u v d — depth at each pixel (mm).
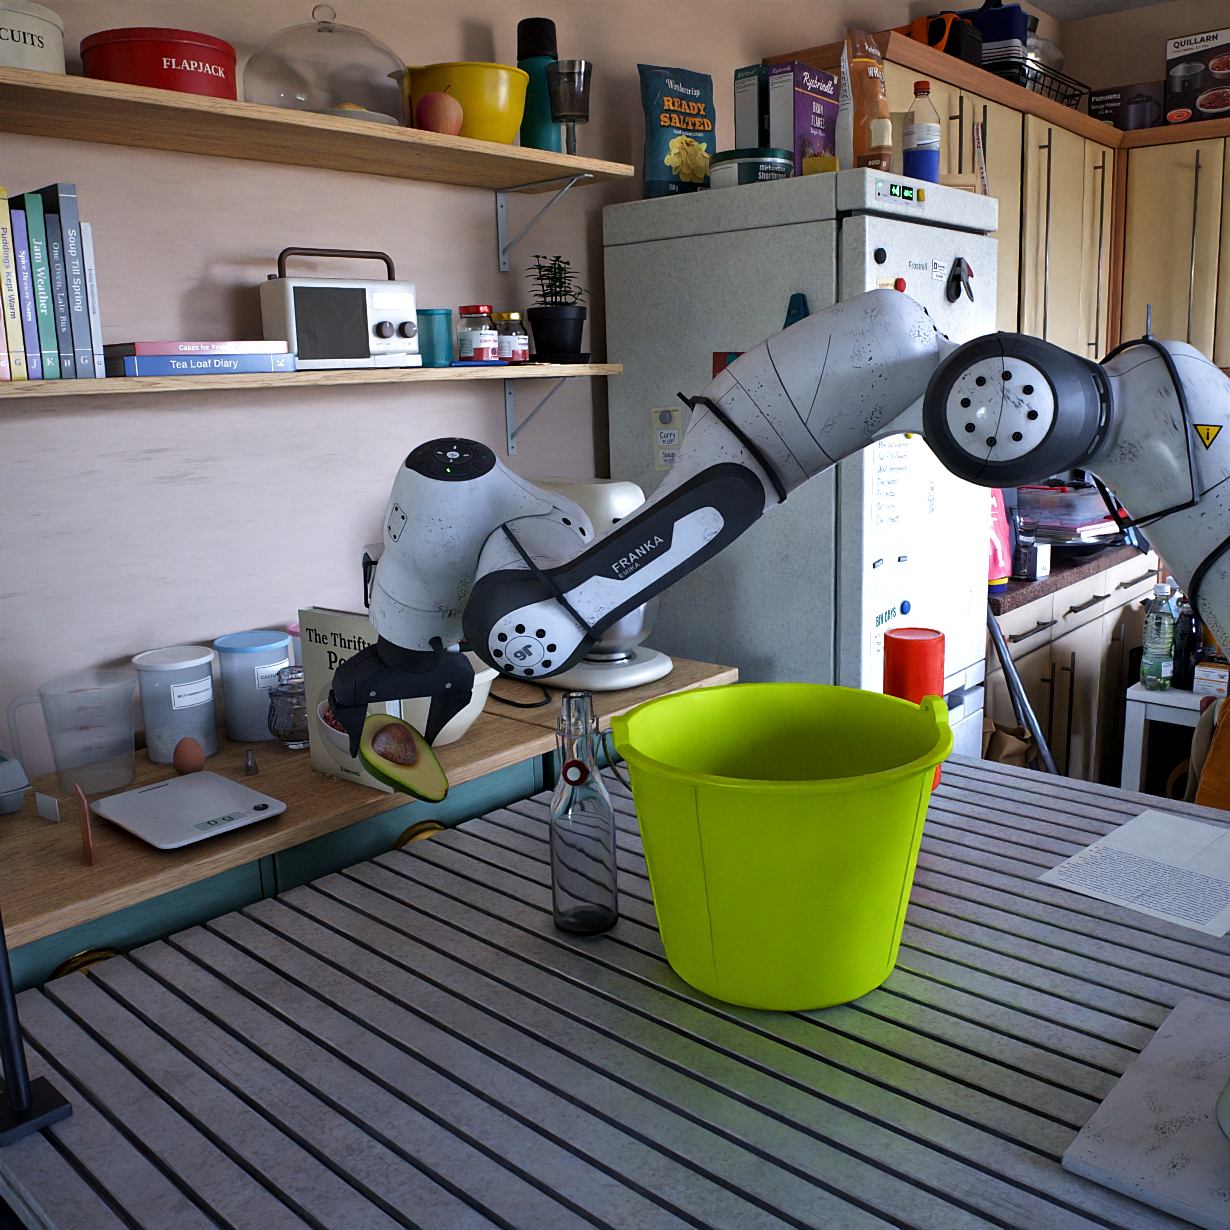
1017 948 1170
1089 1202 806
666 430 2293
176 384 1498
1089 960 1140
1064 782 1628
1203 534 758
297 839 1414
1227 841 1406
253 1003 1109
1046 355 738
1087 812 1517
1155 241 3700
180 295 1715
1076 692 3123
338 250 1788
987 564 2464
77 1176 863
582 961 1175
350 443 1977
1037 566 2826
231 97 1523
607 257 2317
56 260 1376
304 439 1907
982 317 2316
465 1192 843
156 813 1414
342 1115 953
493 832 1516
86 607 1660
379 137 1647
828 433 844
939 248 2144
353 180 1920
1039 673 2894
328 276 1906
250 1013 1091
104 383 1425
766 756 1278
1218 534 752
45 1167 873
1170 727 3230
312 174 1860
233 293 1780
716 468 838
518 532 928
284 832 1399
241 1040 1061
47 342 1380
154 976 1178
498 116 1865
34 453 1580
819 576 2118
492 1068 995
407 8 1960
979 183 2977
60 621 1633
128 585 1705
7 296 1338
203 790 1491
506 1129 912
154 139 1591
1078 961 1139
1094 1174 823
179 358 1504
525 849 1459
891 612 2153
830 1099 943
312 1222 823
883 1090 946
